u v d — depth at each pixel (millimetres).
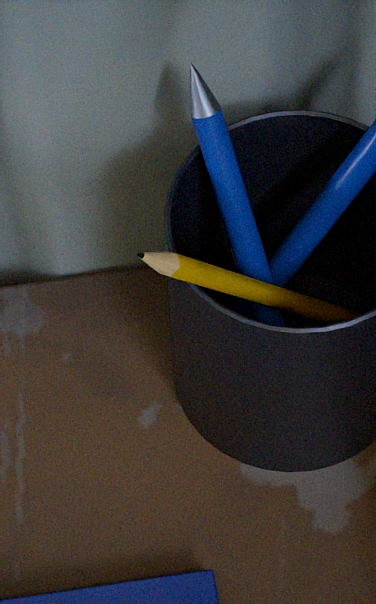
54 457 543
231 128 490
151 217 561
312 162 513
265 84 506
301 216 503
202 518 530
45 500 535
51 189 538
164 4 466
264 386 485
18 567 523
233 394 498
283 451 522
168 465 541
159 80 496
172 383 556
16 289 577
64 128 510
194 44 484
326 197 491
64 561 524
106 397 554
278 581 519
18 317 571
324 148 506
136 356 562
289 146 507
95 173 534
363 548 524
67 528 530
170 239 470
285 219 543
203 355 490
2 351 565
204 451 543
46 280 594
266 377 479
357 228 535
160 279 578
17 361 562
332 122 493
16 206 560
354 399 499
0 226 574
